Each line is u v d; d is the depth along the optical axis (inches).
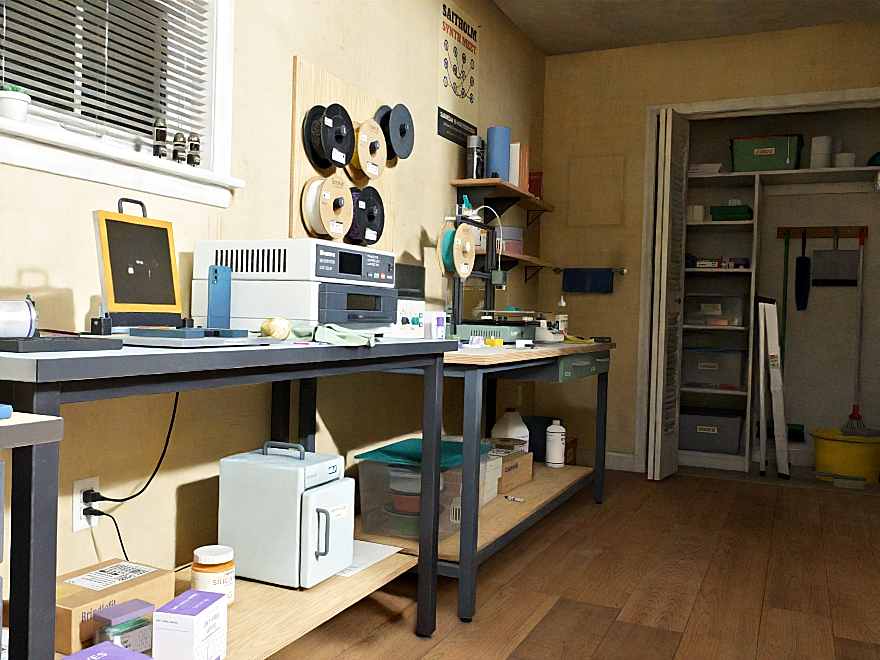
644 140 178.80
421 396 132.45
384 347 69.18
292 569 71.92
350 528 77.56
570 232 185.95
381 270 83.06
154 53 76.98
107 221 54.44
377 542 95.03
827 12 156.91
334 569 75.10
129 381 45.04
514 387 175.88
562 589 100.15
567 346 119.96
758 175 181.32
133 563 67.73
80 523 69.61
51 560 40.23
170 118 79.39
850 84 161.62
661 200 166.82
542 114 187.61
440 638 83.85
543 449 158.48
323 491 72.91
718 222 185.03
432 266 134.64
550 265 179.62
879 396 186.56
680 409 194.14
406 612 90.86
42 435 33.94
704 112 173.39
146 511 76.96
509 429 146.95
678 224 174.78
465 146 145.78
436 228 135.58
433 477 82.77
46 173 65.52
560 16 163.10
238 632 62.55
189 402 81.88
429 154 132.05
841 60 162.27
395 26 119.70
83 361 40.09
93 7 69.90
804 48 165.12
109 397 43.77
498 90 160.42
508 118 166.36
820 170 177.42
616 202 181.45
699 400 203.40
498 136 142.58
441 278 138.17
